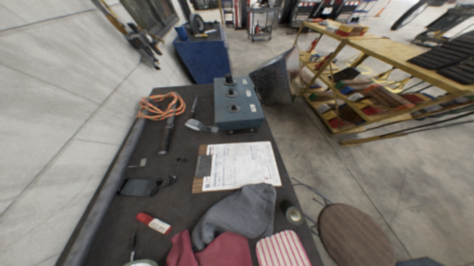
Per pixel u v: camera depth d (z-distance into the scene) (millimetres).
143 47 545
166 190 309
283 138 1364
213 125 448
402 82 1892
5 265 187
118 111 413
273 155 367
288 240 246
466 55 572
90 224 241
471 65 550
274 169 339
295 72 1209
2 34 221
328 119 1363
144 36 539
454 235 842
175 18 1167
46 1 287
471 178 1084
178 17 1235
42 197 232
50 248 230
